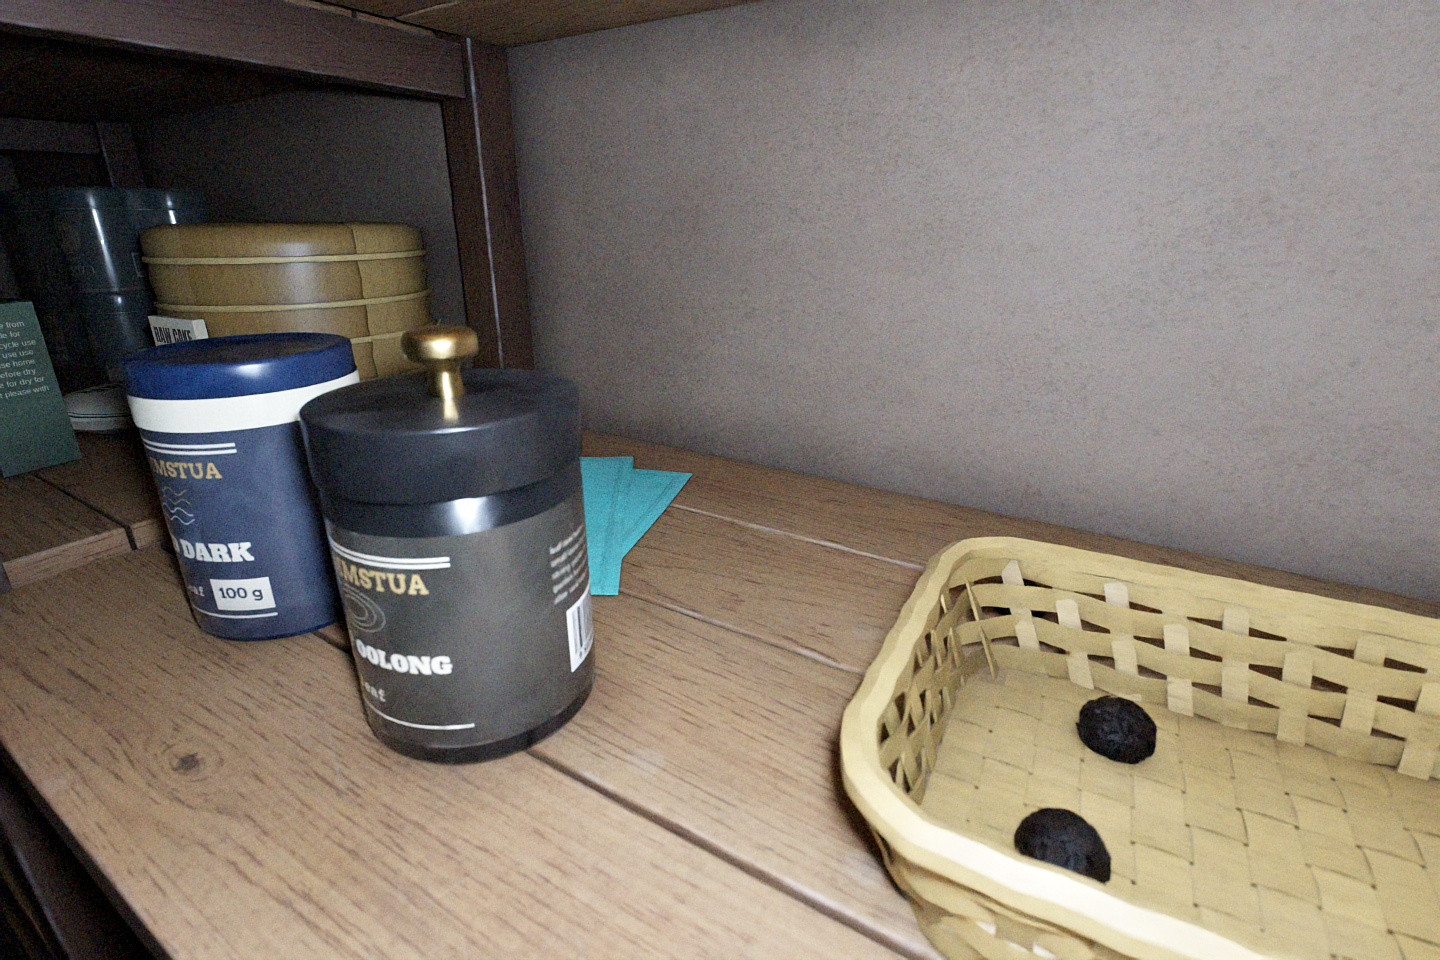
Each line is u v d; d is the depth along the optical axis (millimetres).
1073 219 378
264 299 487
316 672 282
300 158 742
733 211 486
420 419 200
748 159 469
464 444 195
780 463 527
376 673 224
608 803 219
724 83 462
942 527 417
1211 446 374
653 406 578
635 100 502
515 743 235
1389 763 227
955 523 423
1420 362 319
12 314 487
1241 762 229
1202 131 337
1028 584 324
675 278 529
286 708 260
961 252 414
